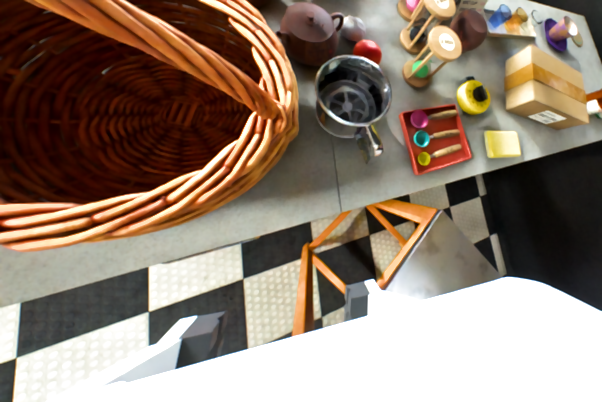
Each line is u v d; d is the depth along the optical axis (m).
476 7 0.576
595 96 0.720
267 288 0.978
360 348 0.054
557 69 0.596
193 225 0.276
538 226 1.317
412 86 0.473
